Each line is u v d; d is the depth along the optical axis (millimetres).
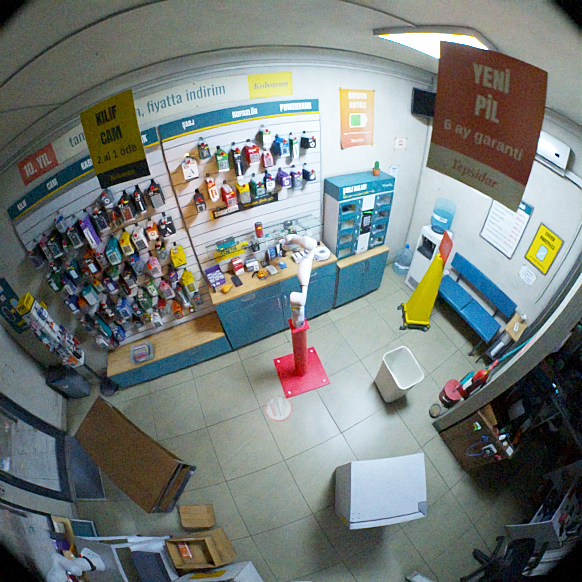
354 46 1155
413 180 2720
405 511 870
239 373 2538
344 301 3032
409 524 1225
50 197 1140
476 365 2279
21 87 221
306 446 1944
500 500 1049
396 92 1808
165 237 1768
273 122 1647
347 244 2526
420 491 943
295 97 1578
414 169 2603
